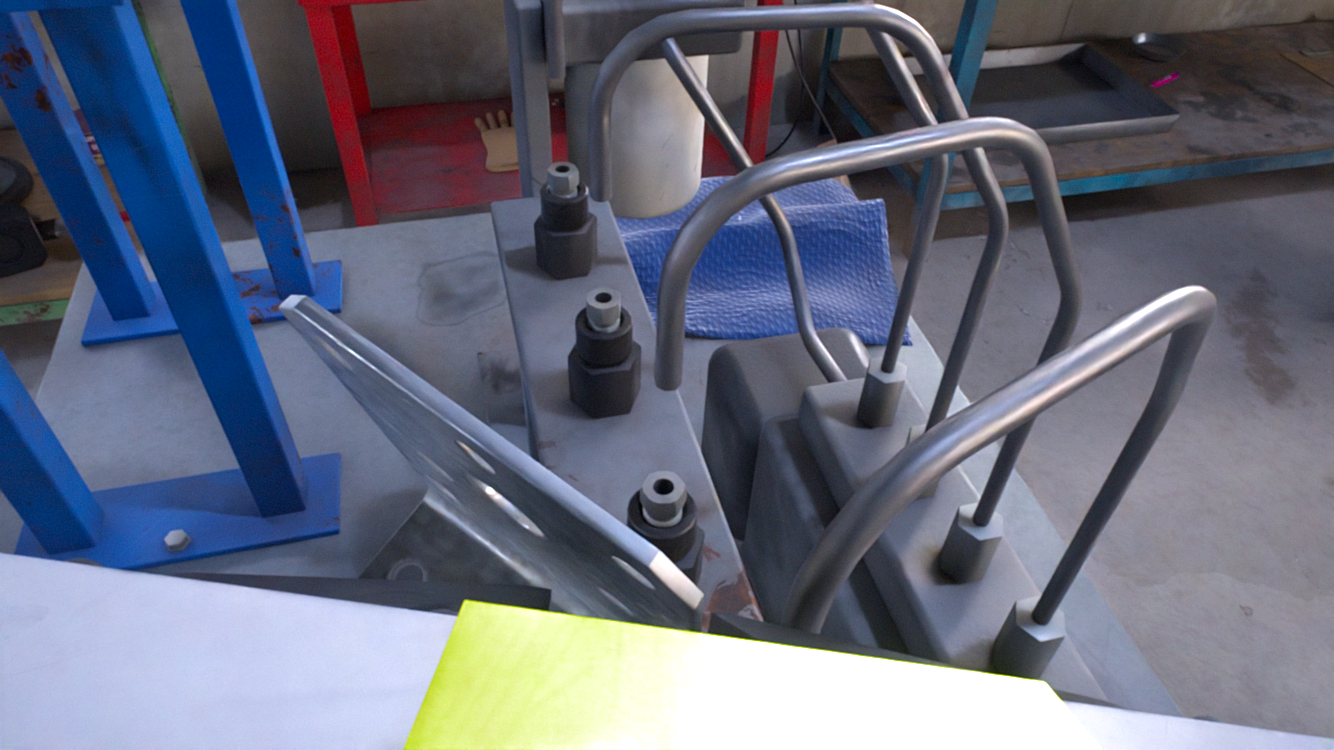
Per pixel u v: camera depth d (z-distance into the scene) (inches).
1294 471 68.22
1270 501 66.01
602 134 9.21
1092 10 104.28
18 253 66.41
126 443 22.00
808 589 4.81
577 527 3.43
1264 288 84.73
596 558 3.77
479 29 88.13
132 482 21.15
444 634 2.38
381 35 86.19
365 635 2.31
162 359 24.14
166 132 14.34
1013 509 21.51
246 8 81.65
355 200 71.63
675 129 17.40
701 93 15.84
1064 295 9.72
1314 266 87.60
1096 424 71.03
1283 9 111.10
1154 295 83.32
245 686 2.01
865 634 13.65
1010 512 21.44
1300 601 59.88
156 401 23.03
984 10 69.50
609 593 4.45
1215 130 90.13
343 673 2.12
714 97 99.53
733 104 100.71
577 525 3.39
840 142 101.55
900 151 6.99
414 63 88.76
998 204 10.72
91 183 22.30
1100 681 18.38
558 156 81.14
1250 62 102.15
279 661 2.13
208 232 15.88
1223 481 67.23
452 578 5.90
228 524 20.15
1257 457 69.12
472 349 24.86
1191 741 2.53
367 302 26.14
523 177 18.92
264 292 25.99
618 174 17.83
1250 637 57.79
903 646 13.48
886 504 4.64
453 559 5.96
